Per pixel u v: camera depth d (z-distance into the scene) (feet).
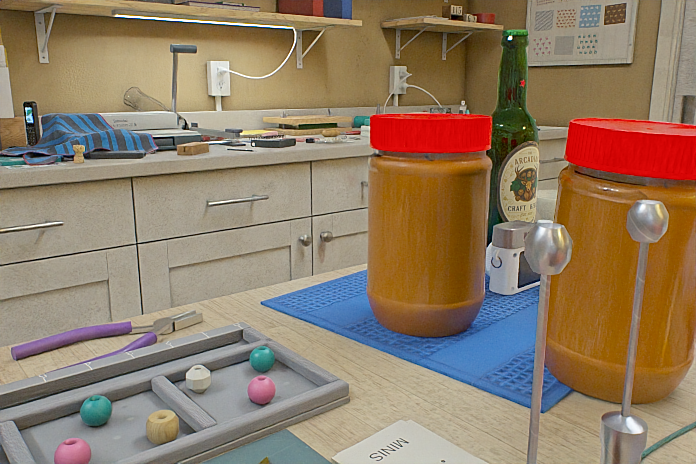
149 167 4.592
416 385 1.206
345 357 1.331
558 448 0.996
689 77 7.164
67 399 1.072
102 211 4.514
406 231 1.341
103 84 6.284
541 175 7.920
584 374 1.125
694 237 1.022
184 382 1.190
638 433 0.546
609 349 1.088
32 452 0.962
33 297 4.346
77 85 6.131
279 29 7.439
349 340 1.420
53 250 4.349
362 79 8.374
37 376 1.157
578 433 1.039
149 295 4.860
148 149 5.084
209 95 7.027
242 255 5.360
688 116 7.292
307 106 7.892
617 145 1.020
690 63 7.134
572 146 1.112
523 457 0.972
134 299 4.788
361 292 1.727
